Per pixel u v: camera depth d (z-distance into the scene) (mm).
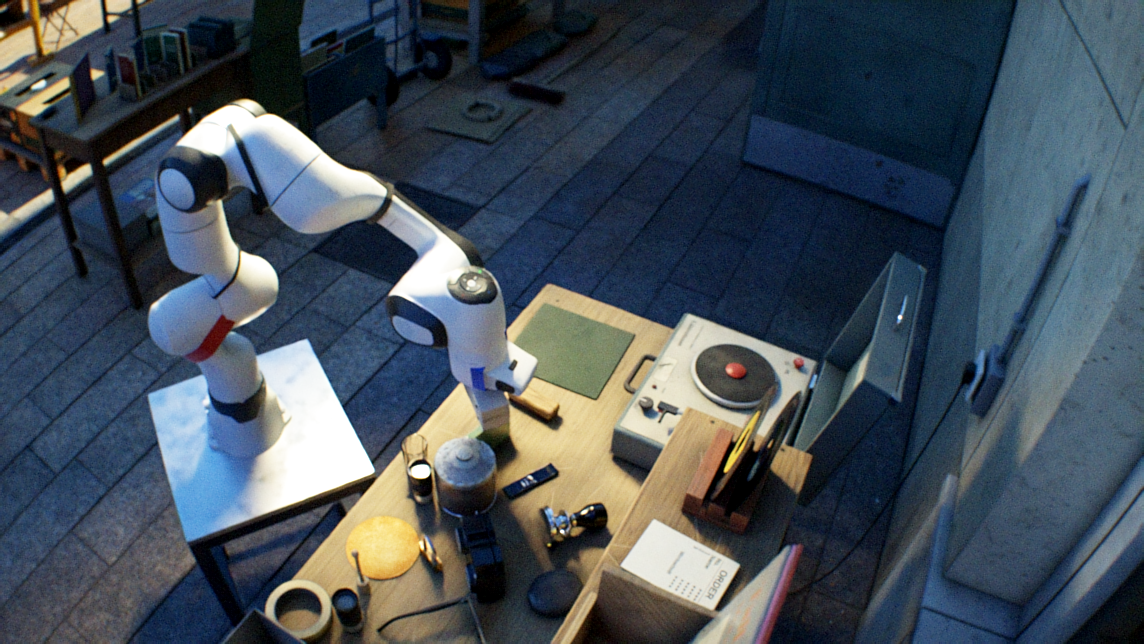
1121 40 1071
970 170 3116
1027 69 2126
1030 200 1691
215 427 1464
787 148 3620
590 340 1612
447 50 4167
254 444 1487
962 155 3219
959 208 3160
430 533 1252
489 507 1288
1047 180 1544
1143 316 895
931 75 3072
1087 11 1366
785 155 3646
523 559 1228
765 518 1018
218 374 1357
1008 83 2511
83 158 2336
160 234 2801
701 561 954
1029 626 1224
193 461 1473
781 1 3192
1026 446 1149
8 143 3507
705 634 711
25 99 3360
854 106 3338
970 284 2285
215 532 1359
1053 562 1219
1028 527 1207
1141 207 866
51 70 3643
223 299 1280
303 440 1540
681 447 1103
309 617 1117
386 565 1196
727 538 992
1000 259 1898
